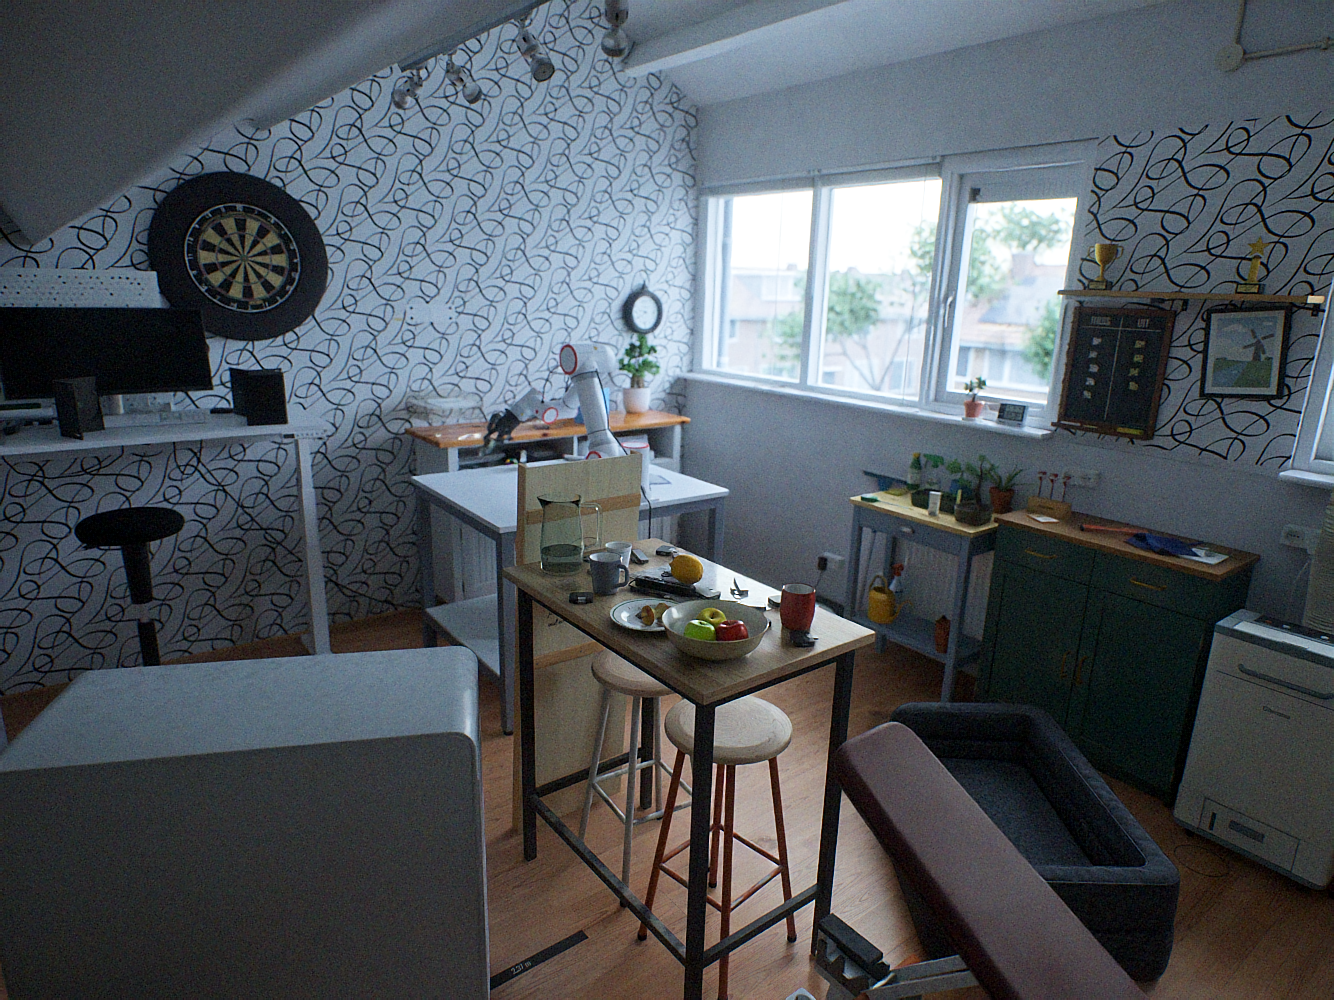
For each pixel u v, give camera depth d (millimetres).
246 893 1501
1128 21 2882
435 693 1640
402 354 3961
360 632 3980
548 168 4207
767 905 2308
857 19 3484
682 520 5302
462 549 3897
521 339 4329
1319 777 2309
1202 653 2651
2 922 1415
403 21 274
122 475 3367
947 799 1540
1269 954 2189
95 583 3394
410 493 4144
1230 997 2051
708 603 1866
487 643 3355
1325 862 2328
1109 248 2932
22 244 3013
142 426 3017
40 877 1409
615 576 2055
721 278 4943
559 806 2643
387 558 4146
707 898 1999
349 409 3866
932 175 3568
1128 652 2821
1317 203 2537
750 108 4360
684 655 1746
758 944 2170
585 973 2063
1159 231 2895
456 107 3856
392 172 3746
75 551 3326
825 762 3011
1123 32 2899
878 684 3617
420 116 3766
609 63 4283
